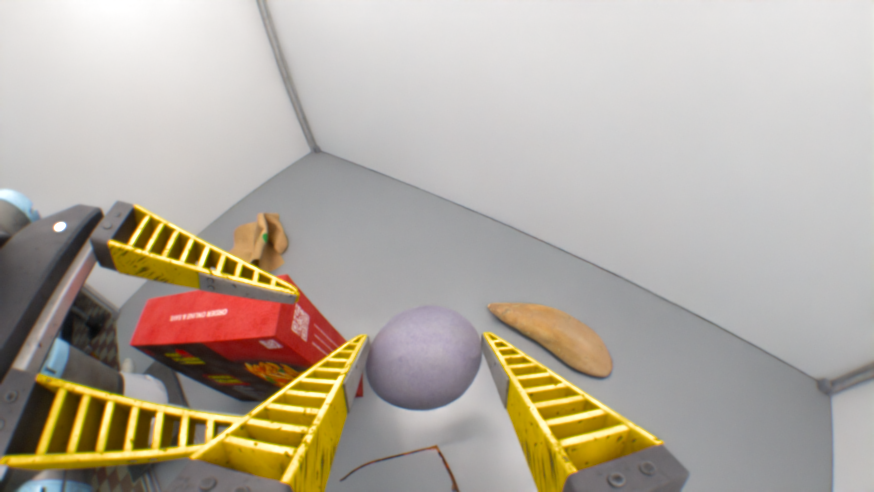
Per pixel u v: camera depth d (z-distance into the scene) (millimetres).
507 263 481
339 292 472
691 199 278
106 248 80
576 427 72
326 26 457
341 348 128
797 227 186
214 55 482
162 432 59
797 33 99
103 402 51
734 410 251
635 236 369
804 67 110
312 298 468
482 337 150
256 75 598
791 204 182
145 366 374
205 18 415
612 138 305
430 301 446
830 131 117
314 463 61
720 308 324
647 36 202
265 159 736
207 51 463
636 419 285
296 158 822
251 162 702
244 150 670
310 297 469
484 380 354
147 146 443
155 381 311
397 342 132
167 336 192
